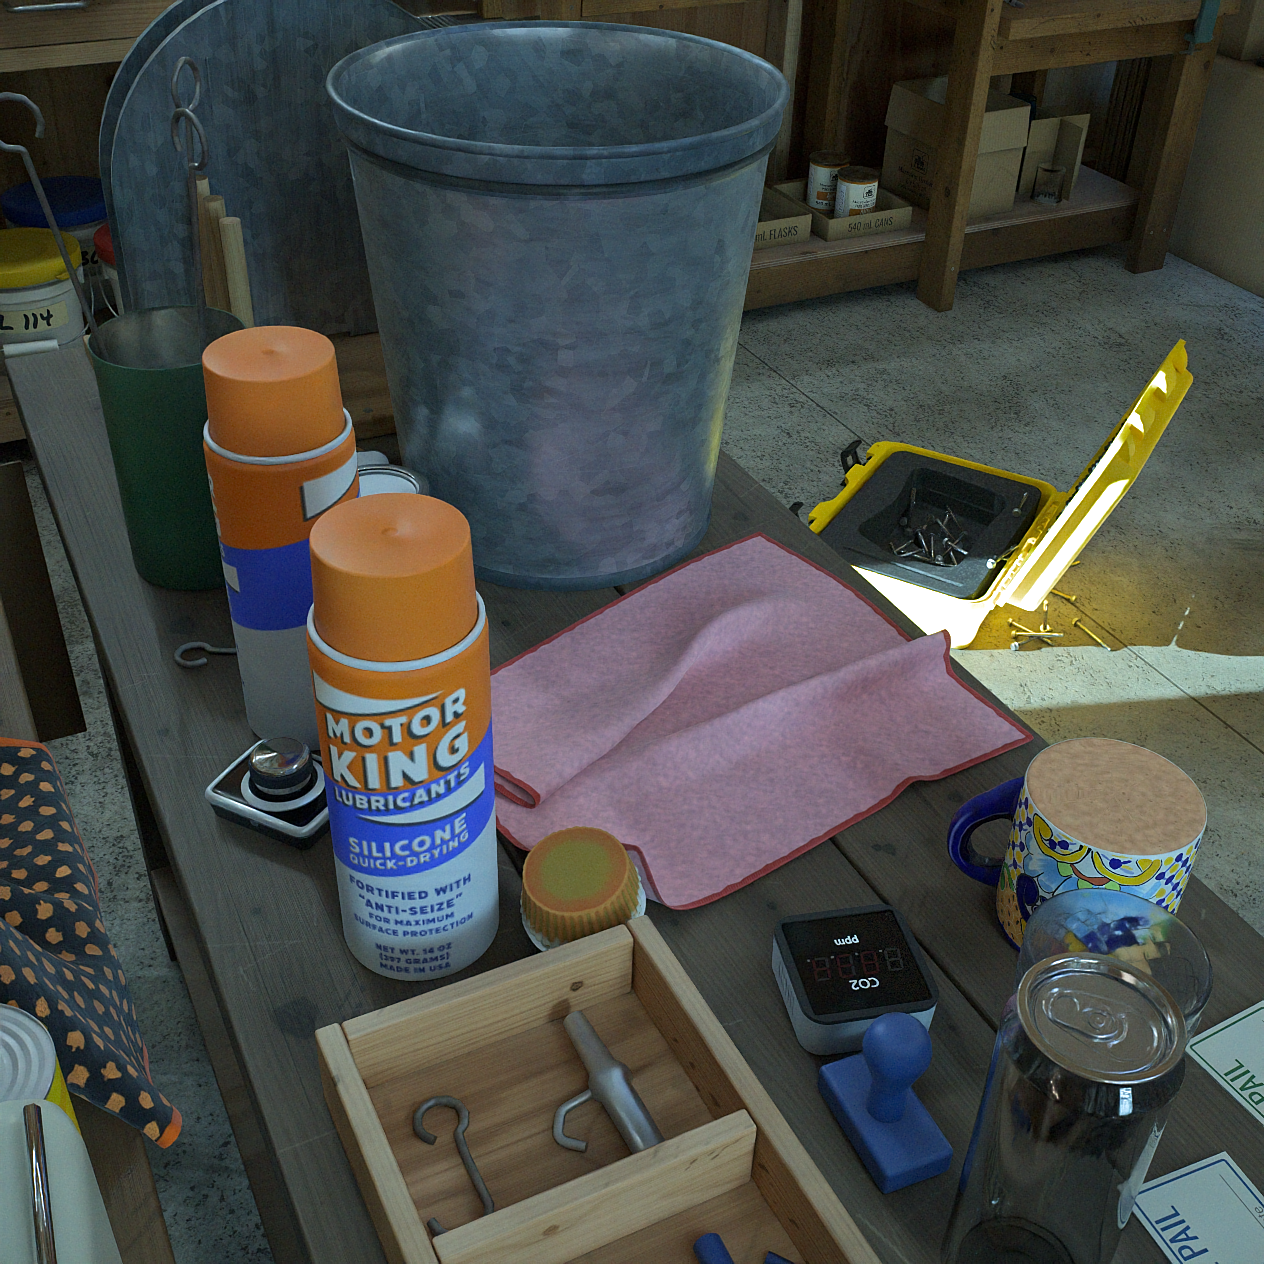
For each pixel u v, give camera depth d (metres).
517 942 0.776
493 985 0.689
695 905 0.794
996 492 2.425
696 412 1.002
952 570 2.228
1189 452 2.756
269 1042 0.719
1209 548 2.480
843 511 2.362
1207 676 2.186
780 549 1.093
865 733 0.918
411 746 0.660
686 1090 0.692
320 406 0.782
